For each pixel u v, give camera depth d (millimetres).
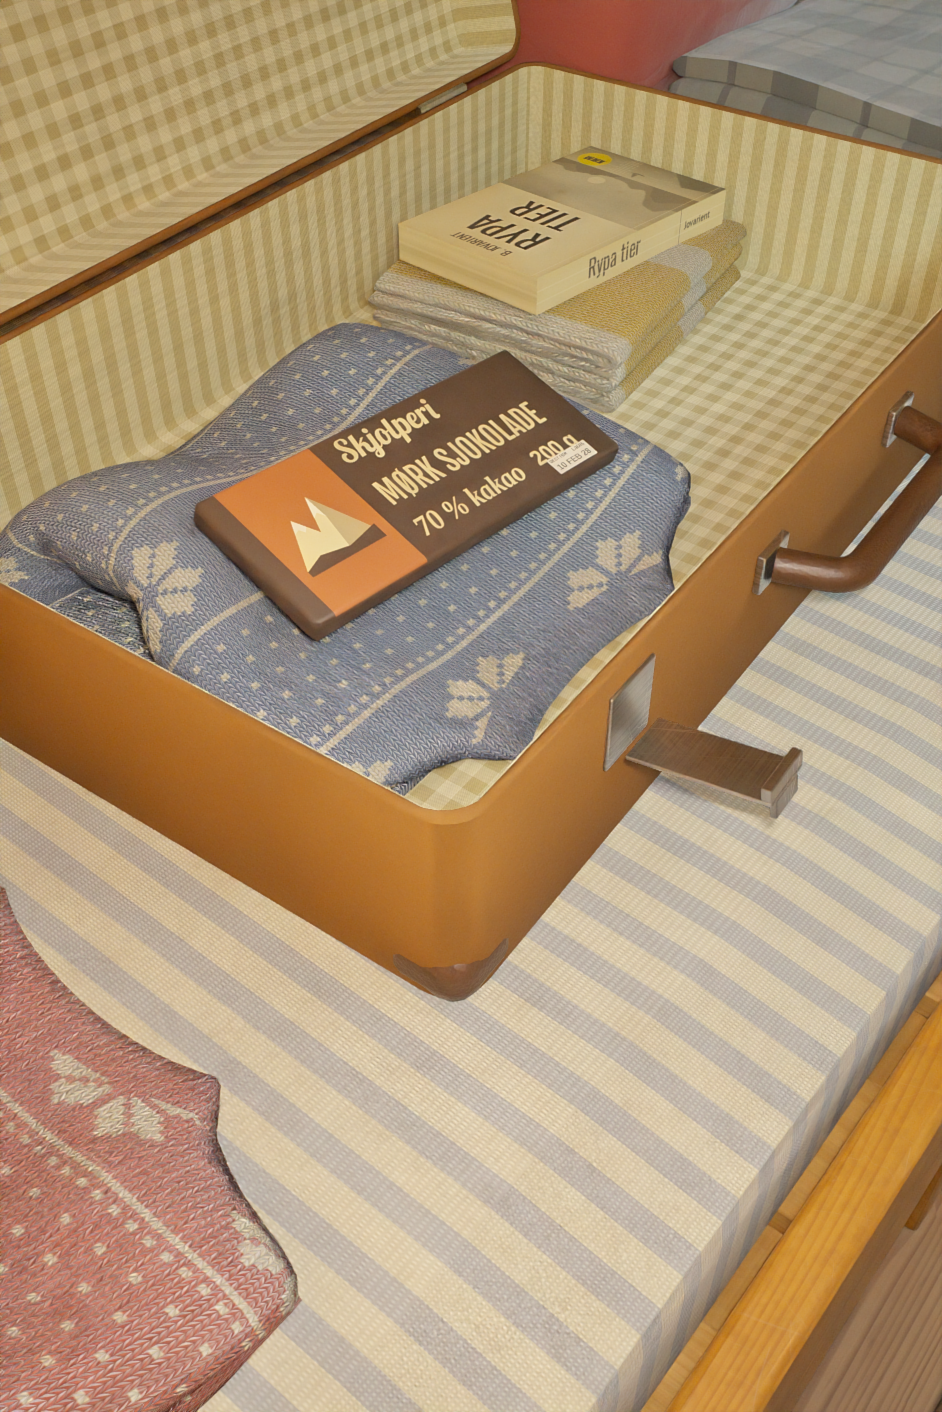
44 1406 363
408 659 606
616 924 540
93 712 540
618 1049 498
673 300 807
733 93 957
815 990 525
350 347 735
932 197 831
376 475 621
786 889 555
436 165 896
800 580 587
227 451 700
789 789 499
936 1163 618
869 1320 833
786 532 595
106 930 537
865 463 670
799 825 580
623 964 526
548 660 633
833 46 983
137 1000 513
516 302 782
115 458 759
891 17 1033
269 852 521
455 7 943
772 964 530
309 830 493
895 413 664
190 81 784
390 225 881
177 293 748
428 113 870
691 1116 483
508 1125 476
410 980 515
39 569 621
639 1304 438
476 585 653
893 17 1032
